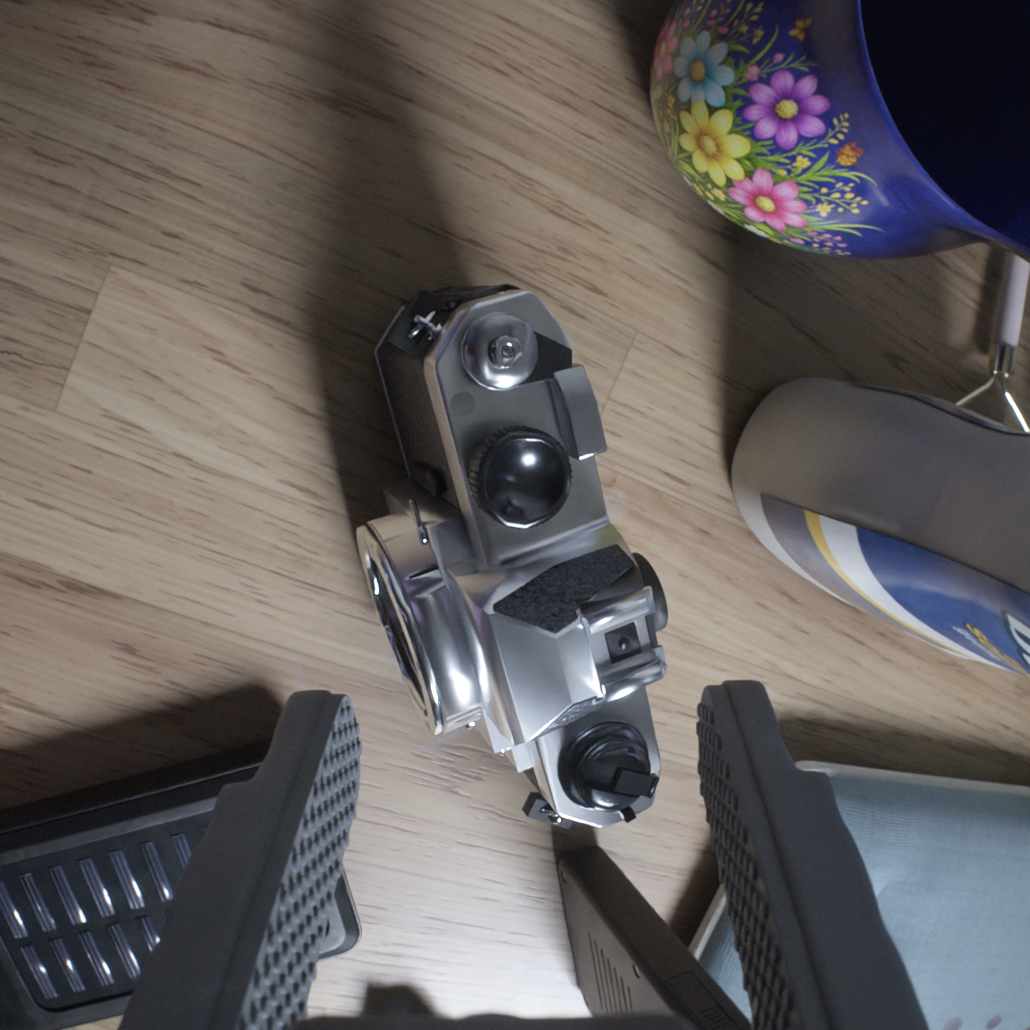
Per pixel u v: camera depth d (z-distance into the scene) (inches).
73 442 9.55
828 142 7.73
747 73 7.87
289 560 10.80
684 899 14.34
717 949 13.85
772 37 7.52
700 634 13.10
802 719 14.20
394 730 11.84
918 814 14.34
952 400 13.69
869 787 14.11
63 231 8.90
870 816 13.87
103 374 9.48
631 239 11.23
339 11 9.27
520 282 10.90
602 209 11.00
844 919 4.76
